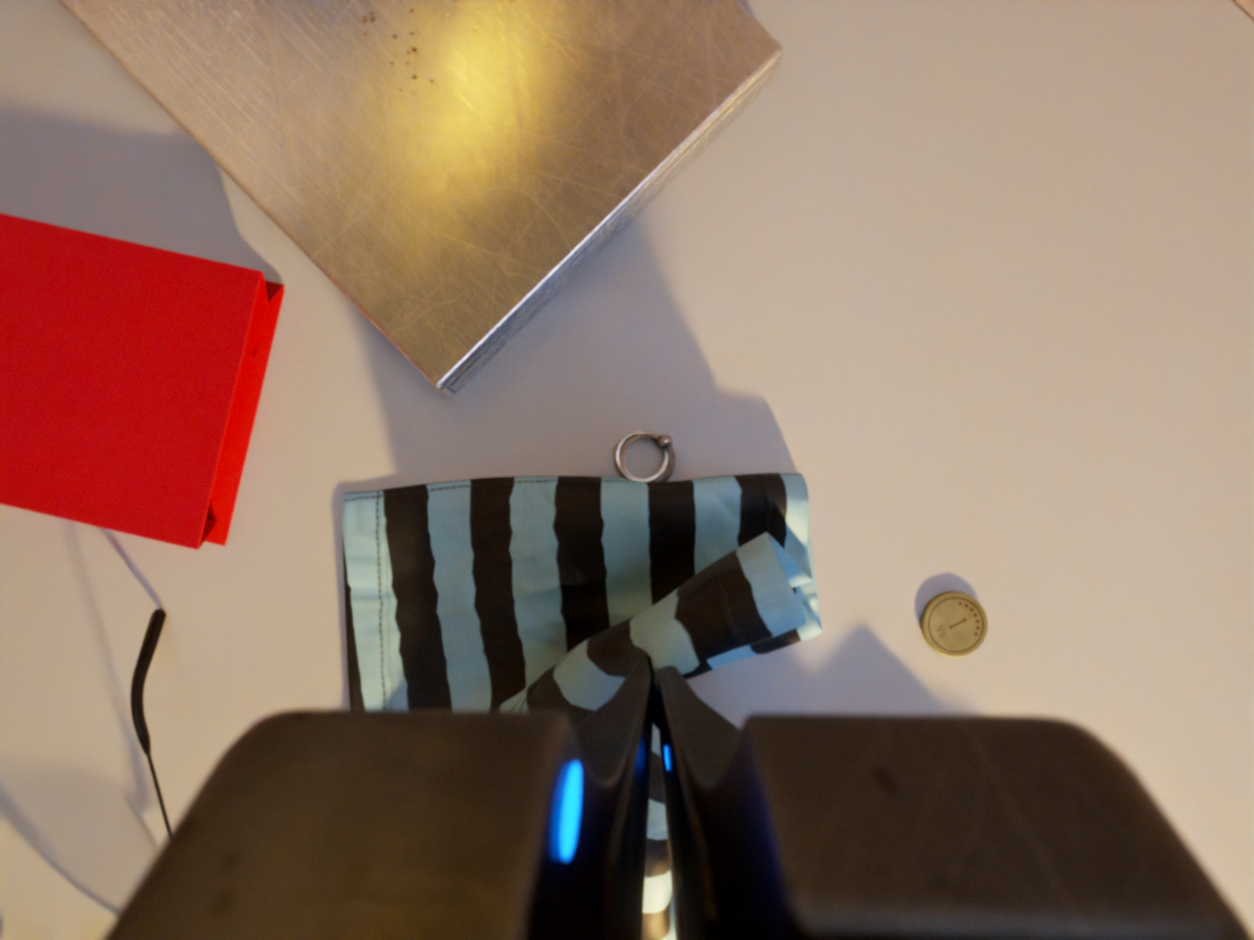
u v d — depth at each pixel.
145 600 0.227
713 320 0.224
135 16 0.213
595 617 0.216
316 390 0.227
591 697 0.158
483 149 0.210
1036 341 0.222
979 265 0.223
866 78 0.224
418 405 0.226
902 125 0.224
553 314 0.225
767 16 0.225
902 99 0.224
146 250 0.213
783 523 0.214
